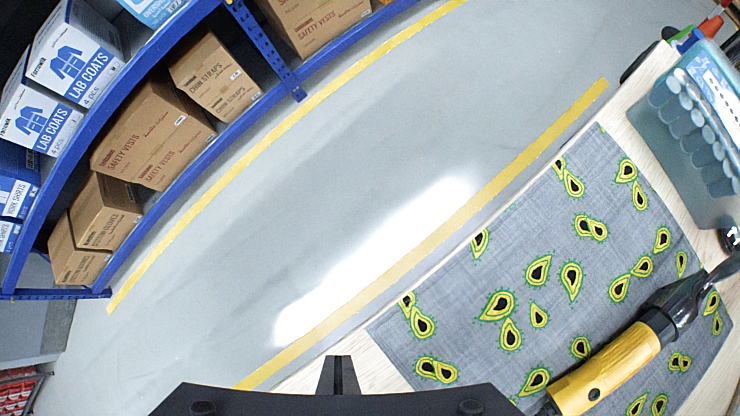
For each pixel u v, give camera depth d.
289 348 1.112
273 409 0.056
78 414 1.230
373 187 1.178
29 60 0.412
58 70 0.474
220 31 1.179
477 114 1.167
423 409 0.059
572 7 1.195
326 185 1.210
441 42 1.256
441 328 0.257
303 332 1.117
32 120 0.489
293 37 1.030
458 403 0.061
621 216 0.246
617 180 0.252
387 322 0.265
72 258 0.956
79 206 0.979
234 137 1.200
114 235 1.100
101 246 1.073
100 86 0.621
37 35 0.446
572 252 0.249
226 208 1.268
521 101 1.148
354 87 1.275
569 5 1.200
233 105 1.106
